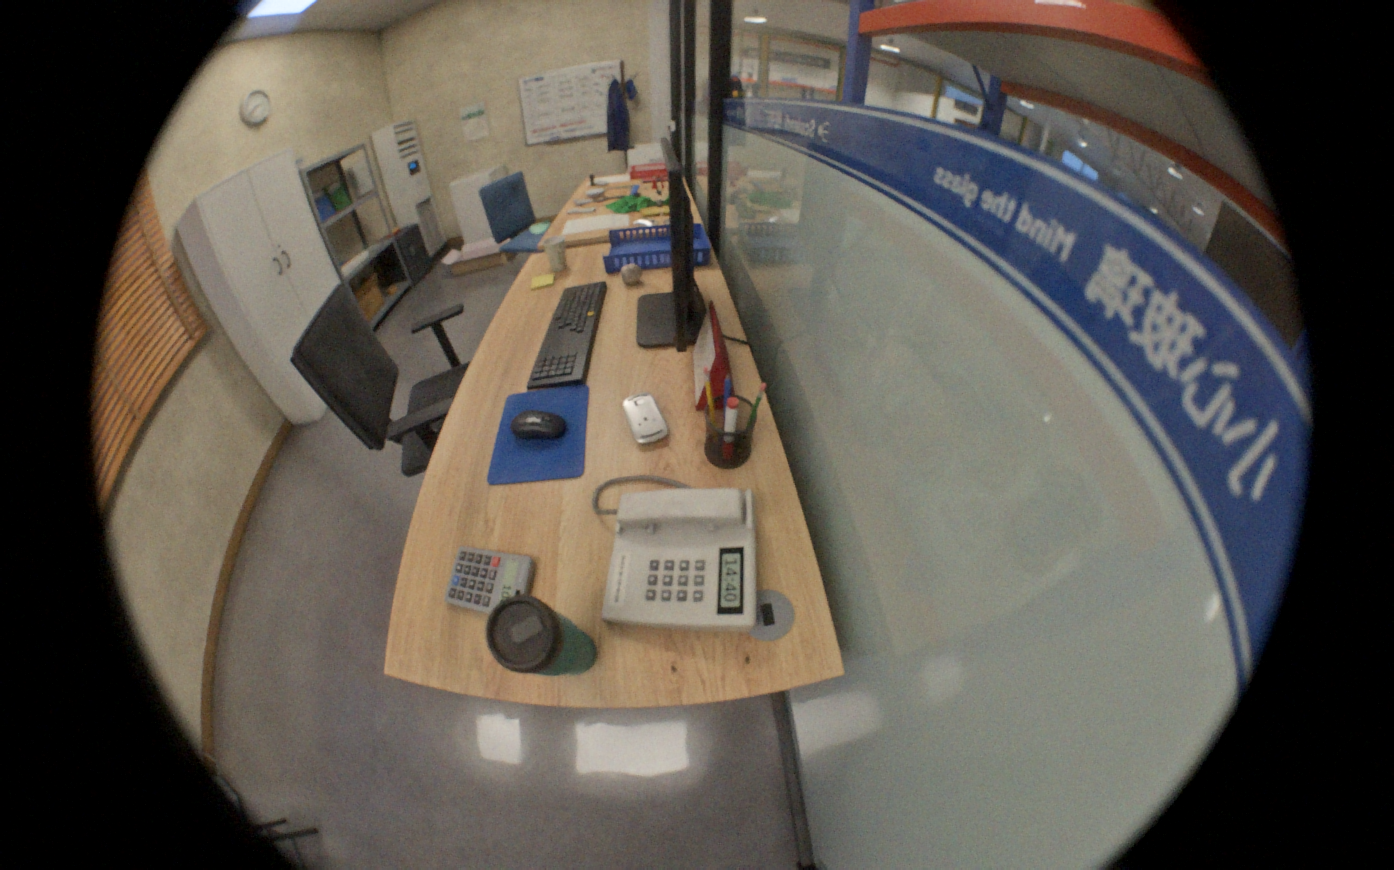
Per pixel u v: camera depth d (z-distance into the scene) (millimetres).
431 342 2123
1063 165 112
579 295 969
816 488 600
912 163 259
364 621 898
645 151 2536
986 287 215
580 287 1013
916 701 289
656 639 425
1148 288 82
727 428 560
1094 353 129
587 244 1369
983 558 232
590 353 814
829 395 546
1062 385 157
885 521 399
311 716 519
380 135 1954
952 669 244
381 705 691
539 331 888
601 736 792
